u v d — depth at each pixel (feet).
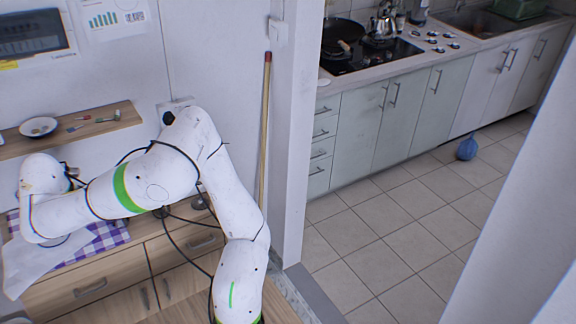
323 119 7.893
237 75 5.783
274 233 7.779
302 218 7.423
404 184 10.032
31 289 4.442
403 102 8.938
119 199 3.149
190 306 4.460
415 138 9.973
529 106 12.353
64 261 4.556
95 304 5.058
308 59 5.511
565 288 2.788
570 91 2.707
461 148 10.606
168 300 5.750
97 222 4.995
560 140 2.855
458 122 10.654
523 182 3.185
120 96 5.058
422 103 9.337
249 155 6.736
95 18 4.426
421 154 10.952
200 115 3.561
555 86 2.775
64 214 3.440
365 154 9.240
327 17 8.678
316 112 7.689
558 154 2.896
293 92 5.687
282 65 5.670
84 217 3.406
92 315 5.133
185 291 5.840
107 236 4.842
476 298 3.965
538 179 3.076
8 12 3.823
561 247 3.087
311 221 8.991
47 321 4.818
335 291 7.707
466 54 9.087
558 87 2.761
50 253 4.622
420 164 10.637
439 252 8.511
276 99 6.111
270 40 5.507
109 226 4.957
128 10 4.551
